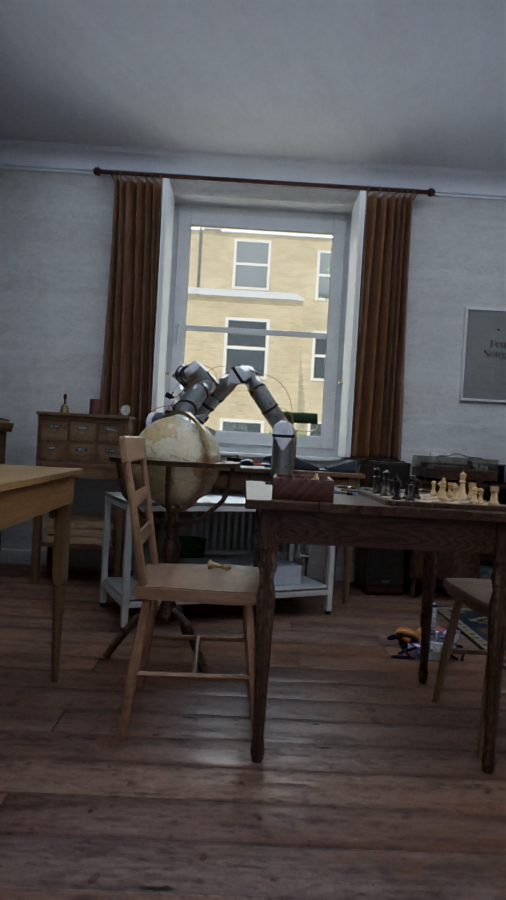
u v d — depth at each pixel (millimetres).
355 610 3443
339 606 3509
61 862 1296
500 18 2627
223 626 3008
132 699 1835
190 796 1562
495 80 3062
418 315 4166
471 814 1552
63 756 1720
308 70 3066
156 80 3225
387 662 2628
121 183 3959
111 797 1539
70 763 1686
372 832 1457
